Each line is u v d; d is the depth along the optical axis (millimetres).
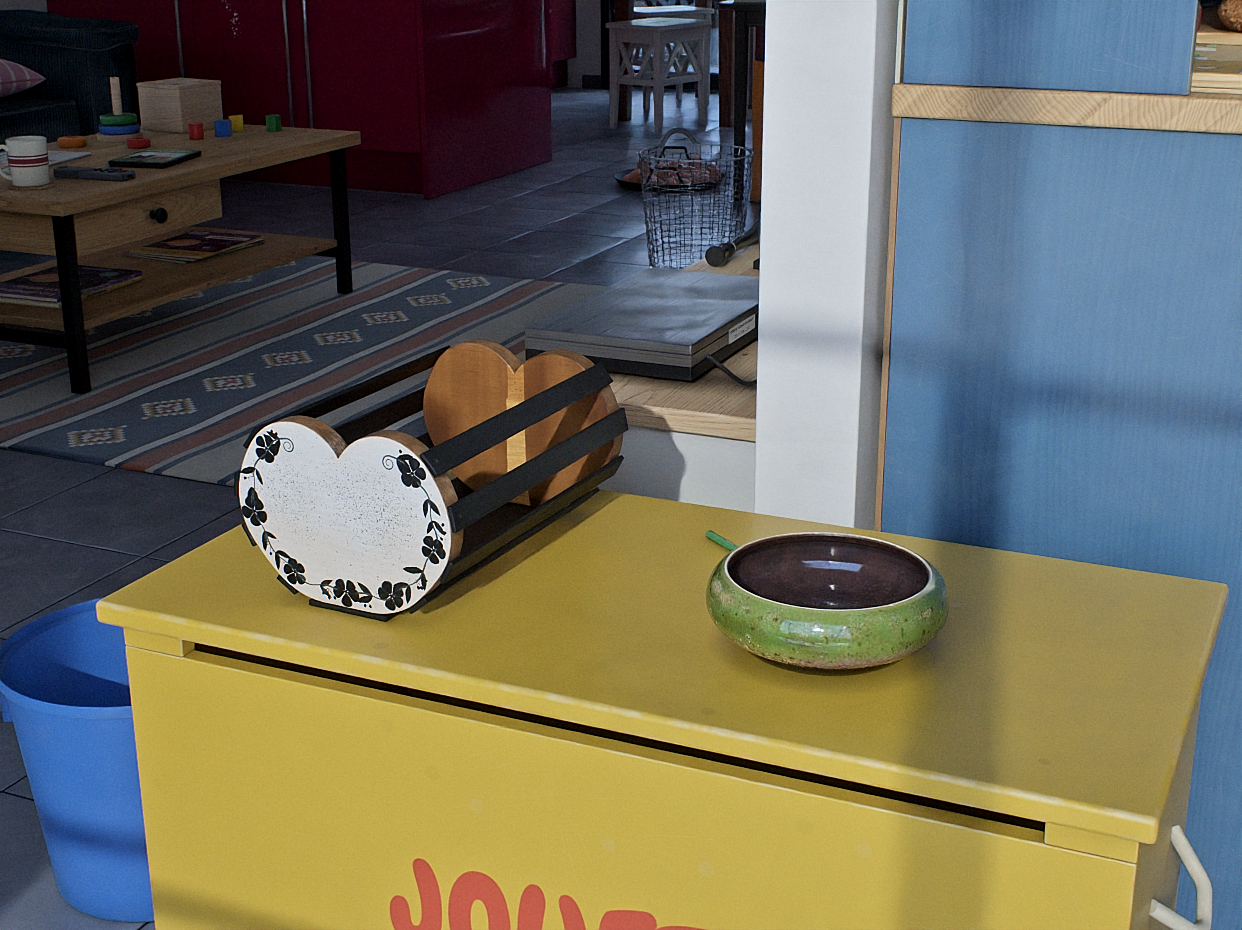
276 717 1376
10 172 3544
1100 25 1394
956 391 1538
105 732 1662
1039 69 1425
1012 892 1143
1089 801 1087
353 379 3689
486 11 5986
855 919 1201
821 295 1541
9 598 2571
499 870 1325
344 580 1362
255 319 4204
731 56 7409
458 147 5933
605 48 8852
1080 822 1087
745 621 1243
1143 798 1090
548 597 1402
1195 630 1334
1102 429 1493
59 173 3678
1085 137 1425
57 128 4920
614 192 5933
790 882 1215
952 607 1379
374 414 1544
